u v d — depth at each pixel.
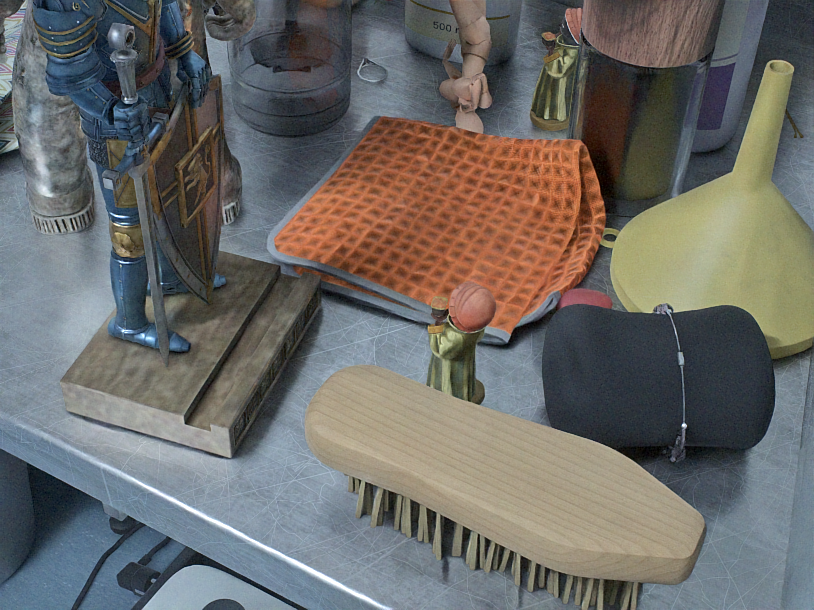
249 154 0.748
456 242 0.680
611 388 0.553
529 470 0.512
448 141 0.742
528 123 0.779
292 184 0.728
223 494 0.562
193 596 1.311
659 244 0.648
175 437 0.578
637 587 0.510
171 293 0.622
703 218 0.633
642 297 0.645
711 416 0.557
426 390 0.543
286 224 0.696
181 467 0.572
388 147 0.741
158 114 0.518
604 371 0.554
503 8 0.795
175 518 0.565
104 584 1.594
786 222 0.630
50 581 1.595
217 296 0.624
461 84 0.741
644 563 0.485
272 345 0.600
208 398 0.582
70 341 0.629
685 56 0.642
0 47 0.634
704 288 0.628
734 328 0.570
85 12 0.462
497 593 0.528
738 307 0.588
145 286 0.577
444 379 0.585
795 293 0.629
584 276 0.676
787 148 0.768
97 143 0.524
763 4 0.702
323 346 0.632
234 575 1.400
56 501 1.687
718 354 0.563
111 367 0.587
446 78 0.814
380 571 0.534
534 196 0.704
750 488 0.573
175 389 0.578
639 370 0.558
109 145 0.518
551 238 0.683
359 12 0.871
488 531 0.504
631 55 0.642
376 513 0.544
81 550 1.631
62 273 0.666
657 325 0.579
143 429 0.582
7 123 0.749
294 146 0.755
